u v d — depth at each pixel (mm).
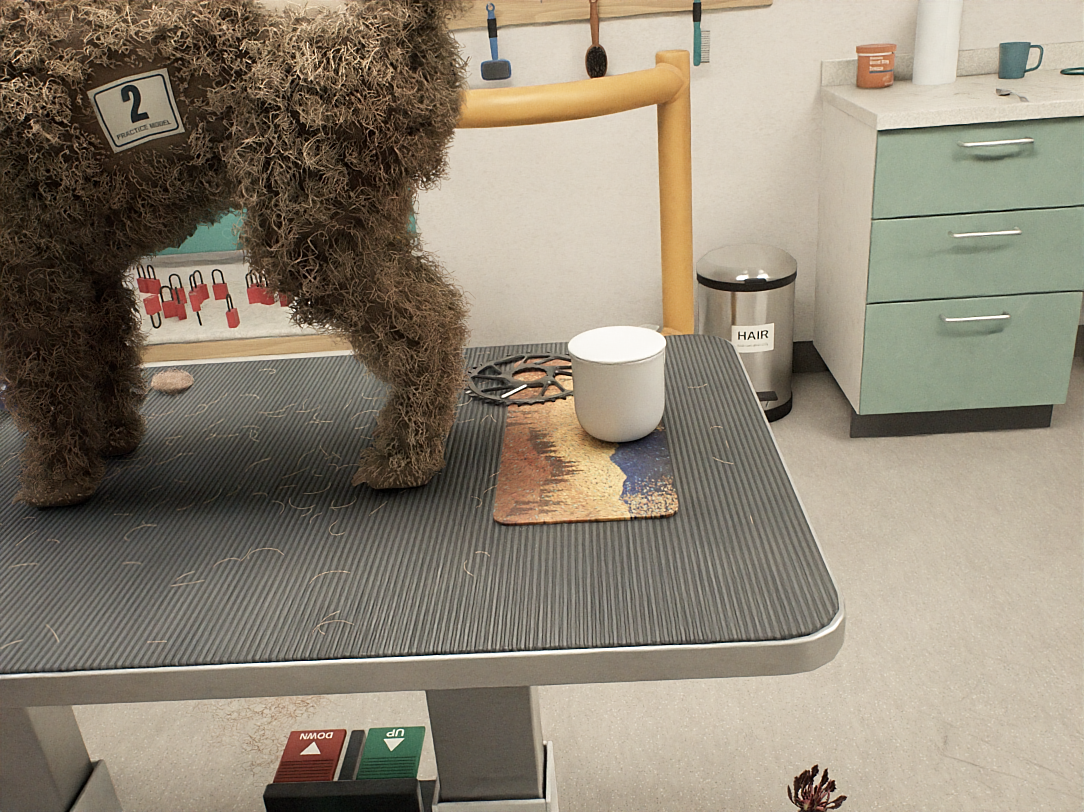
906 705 1783
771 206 2979
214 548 846
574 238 3036
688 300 2465
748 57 2802
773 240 3023
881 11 2743
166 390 1171
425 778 1707
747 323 2751
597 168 2944
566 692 1882
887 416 2721
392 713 1864
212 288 2990
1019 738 1690
